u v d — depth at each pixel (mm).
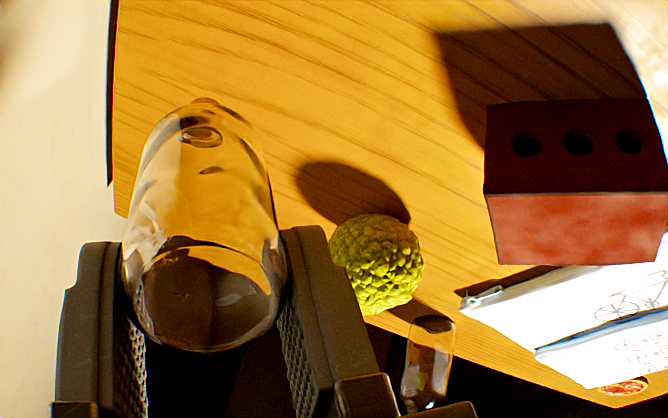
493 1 159
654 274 244
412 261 259
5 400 282
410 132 228
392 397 90
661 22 137
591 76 170
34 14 156
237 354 2663
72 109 245
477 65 186
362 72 206
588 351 335
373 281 252
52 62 194
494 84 191
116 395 85
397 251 255
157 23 208
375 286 253
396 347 2325
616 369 353
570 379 432
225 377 2954
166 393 6635
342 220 303
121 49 226
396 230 261
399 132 230
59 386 82
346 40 194
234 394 1949
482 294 323
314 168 269
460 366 2568
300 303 105
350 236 259
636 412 2123
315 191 286
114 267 105
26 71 173
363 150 247
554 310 304
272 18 193
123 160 313
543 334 338
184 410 6792
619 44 153
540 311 309
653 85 161
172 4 196
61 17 180
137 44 221
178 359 4287
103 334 93
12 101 173
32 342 319
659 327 277
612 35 152
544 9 154
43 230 273
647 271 244
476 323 374
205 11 197
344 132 240
